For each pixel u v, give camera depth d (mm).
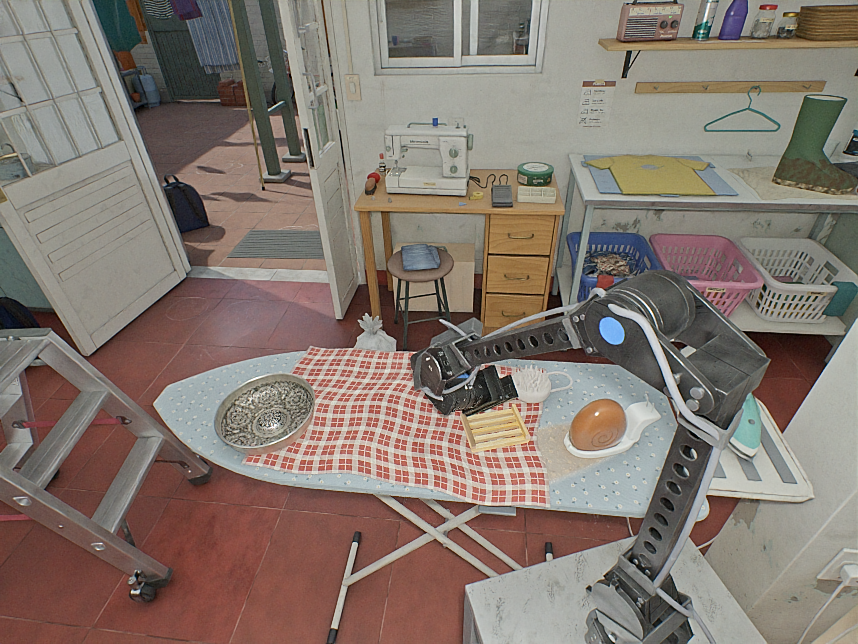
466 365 723
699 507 430
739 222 2503
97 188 2450
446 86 2275
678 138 2292
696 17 2001
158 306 2888
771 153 2284
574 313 470
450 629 1434
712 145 2293
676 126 2262
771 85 2101
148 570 1484
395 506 1148
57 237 2281
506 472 871
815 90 2093
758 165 2173
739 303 2223
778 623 1158
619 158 2261
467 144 2112
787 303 2183
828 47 1825
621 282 457
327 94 2298
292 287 3020
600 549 800
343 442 937
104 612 1500
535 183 2255
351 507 1769
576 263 2139
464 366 731
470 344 703
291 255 3355
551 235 2148
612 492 833
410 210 2124
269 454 918
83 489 1865
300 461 903
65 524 1317
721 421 396
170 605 1511
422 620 1456
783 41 1854
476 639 805
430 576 1560
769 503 1081
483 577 1553
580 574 768
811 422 958
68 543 1687
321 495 1813
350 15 2145
